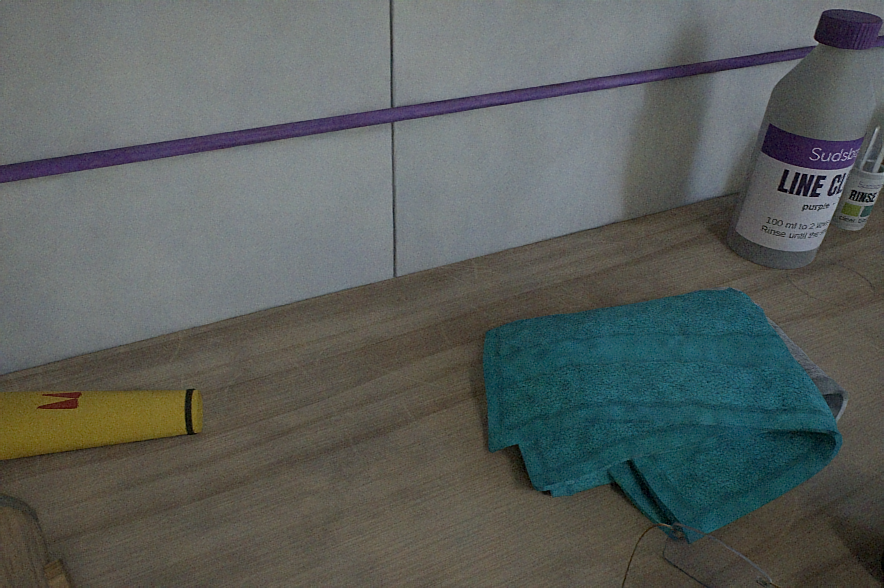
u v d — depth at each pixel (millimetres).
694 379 415
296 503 405
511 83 552
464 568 374
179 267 509
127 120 438
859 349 537
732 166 734
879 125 815
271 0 438
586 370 430
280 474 422
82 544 379
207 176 481
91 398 421
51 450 416
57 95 413
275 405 470
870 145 662
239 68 452
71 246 465
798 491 423
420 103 525
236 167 487
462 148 565
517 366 455
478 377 499
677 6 586
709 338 438
